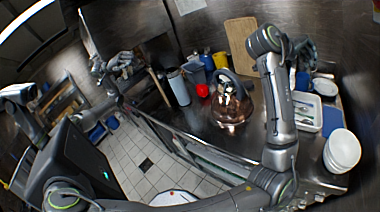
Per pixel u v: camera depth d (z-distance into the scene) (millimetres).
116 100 788
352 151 166
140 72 1751
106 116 2647
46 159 125
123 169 1591
